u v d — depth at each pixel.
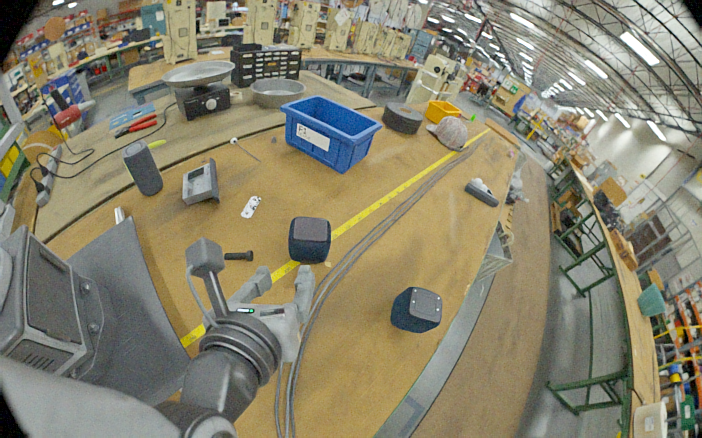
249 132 0.716
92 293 0.206
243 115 0.784
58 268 0.145
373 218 0.611
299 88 0.986
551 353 1.417
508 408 1.054
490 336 1.407
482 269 1.477
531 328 1.540
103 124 0.538
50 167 0.292
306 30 2.303
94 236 0.313
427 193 0.760
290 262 0.463
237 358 0.118
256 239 0.472
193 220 0.447
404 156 0.879
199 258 0.129
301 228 0.420
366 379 0.356
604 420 0.944
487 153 1.275
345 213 0.594
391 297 0.478
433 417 0.976
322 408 0.304
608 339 1.717
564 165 4.538
